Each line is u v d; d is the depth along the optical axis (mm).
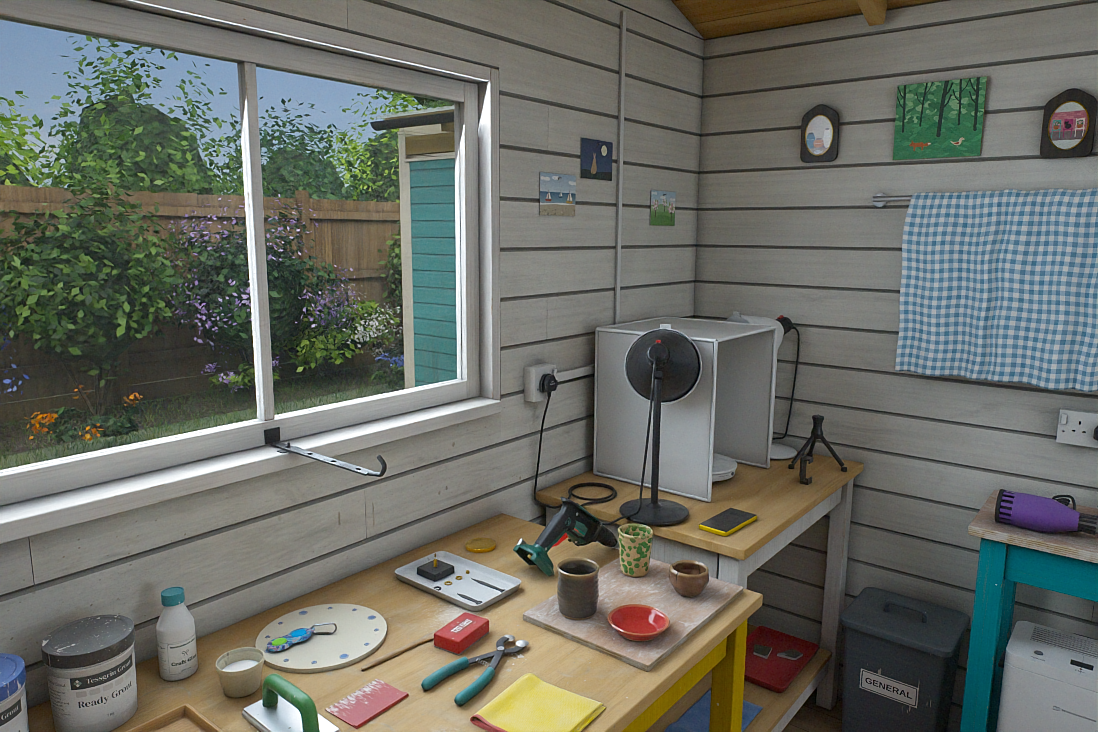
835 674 2410
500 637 1348
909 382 2221
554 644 1327
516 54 1803
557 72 1926
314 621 1383
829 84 2253
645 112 2257
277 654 1275
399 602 1473
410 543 1714
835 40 2227
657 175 2348
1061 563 1747
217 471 1304
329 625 1369
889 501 2300
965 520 2175
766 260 2442
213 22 1266
